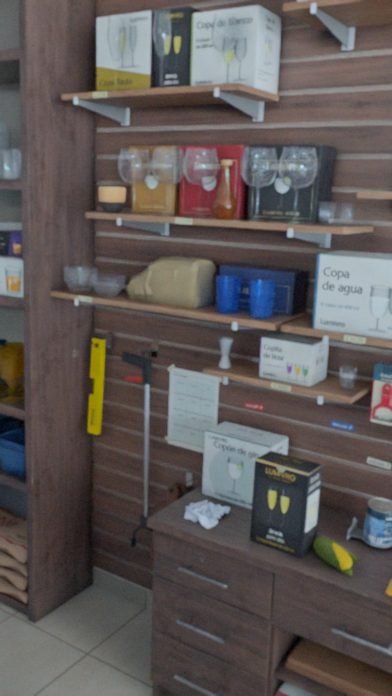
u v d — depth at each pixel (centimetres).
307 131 204.3
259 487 192.5
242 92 192.3
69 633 258.2
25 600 263.3
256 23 190.6
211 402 239.8
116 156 247.0
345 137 198.2
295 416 222.5
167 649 215.2
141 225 226.7
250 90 192.1
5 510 304.7
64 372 255.4
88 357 265.8
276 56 202.9
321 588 178.6
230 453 218.5
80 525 277.9
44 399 248.5
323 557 185.5
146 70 213.2
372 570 183.7
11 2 262.1
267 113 210.4
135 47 213.9
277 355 203.1
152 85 214.9
